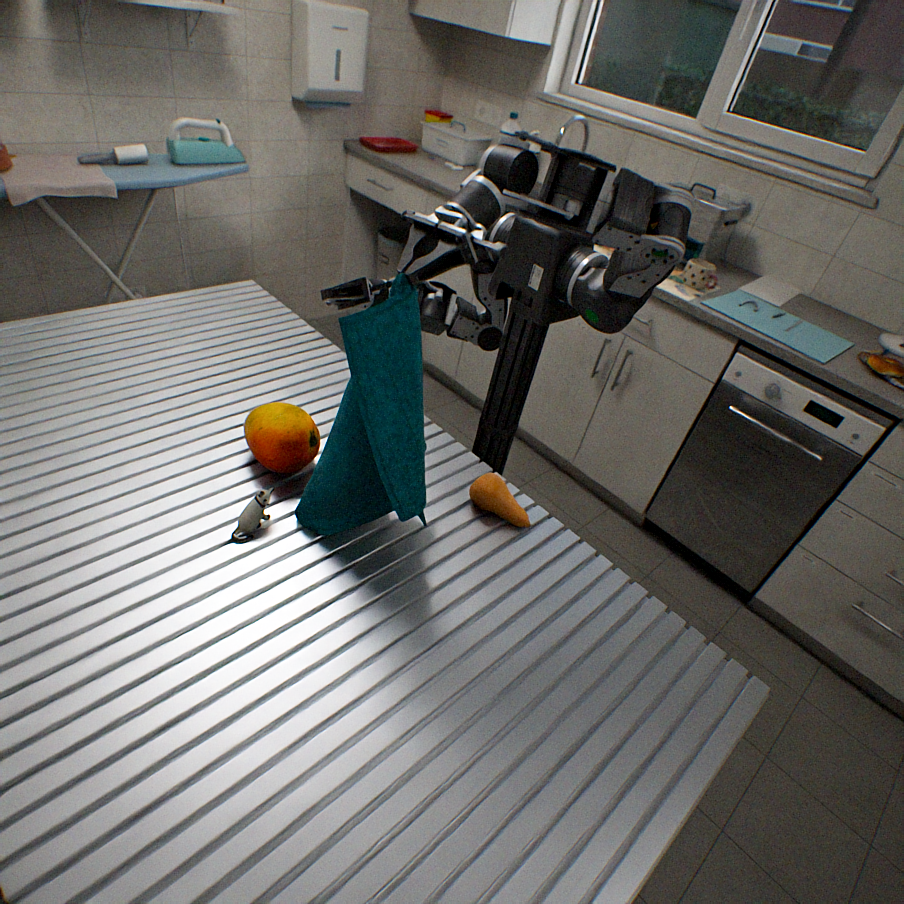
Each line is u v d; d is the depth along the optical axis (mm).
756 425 1715
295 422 959
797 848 1458
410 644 800
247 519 884
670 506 2102
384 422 766
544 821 652
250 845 587
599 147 2420
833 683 1878
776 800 1546
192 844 579
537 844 643
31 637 714
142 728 656
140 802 599
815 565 1793
